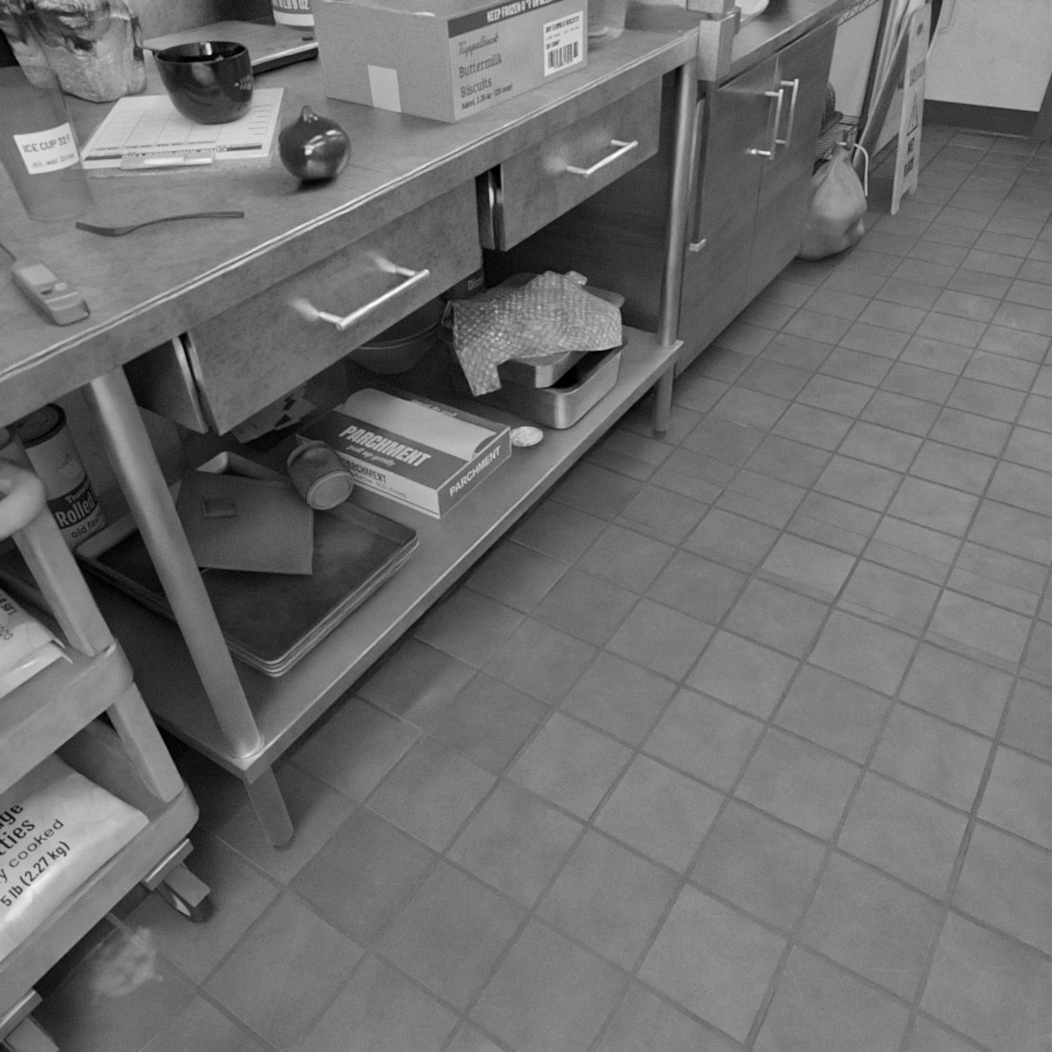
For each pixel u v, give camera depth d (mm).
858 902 1268
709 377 2347
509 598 1747
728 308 2301
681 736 1489
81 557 1424
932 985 1183
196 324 818
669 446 2116
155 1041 1163
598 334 1704
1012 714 1504
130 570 1434
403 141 1073
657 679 1582
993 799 1385
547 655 1633
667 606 1719
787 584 1753
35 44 1240
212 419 899
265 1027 1169
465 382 1803
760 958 1214
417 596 1406
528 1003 1179
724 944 1229
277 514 1465
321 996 1195
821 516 1905
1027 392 2242
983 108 3666
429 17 1056
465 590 1768
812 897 1277
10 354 703
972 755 1445
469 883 1306
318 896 1299
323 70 1200
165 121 1144
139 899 1306
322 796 1424
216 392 884
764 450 2092
